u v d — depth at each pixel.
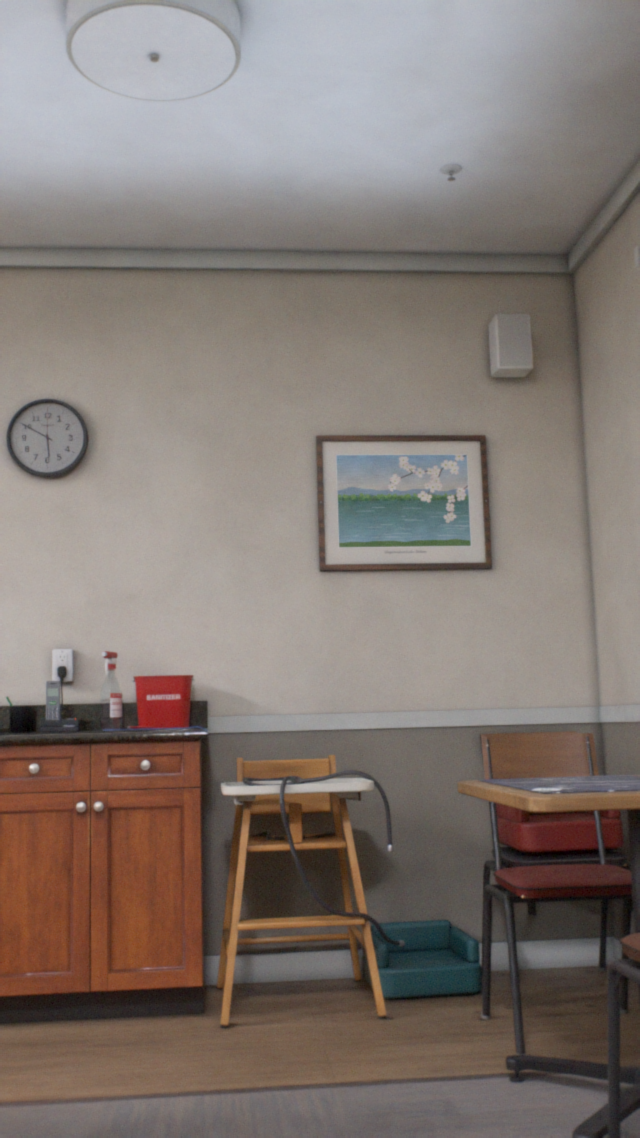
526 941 4.192
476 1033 3.344
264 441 4.373
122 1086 2.938
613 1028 2.326
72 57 2.936
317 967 4.108
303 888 4.149
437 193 4.005
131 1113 2.729
